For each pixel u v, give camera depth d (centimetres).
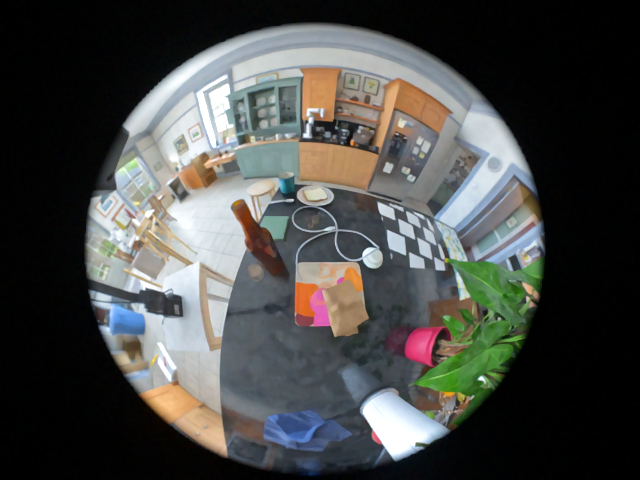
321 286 35.7
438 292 33.8
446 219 155.4
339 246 43.3
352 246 43.6
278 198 56.0
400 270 39.3
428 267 40.0
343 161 175.1
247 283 34.6
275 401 14.6
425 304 31.7
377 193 215.7
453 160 100.4
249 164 198.7
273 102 99.7
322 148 157.7
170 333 17.7
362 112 111.3
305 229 46.4
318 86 65.5
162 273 102.7
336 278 37.1
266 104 96.4
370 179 194.5
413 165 131.8
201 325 24.8
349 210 53.6
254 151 171.2
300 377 20.8
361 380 19.8
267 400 14.4
